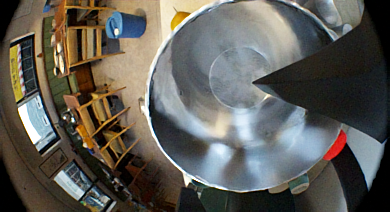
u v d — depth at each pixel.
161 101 0.138
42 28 0.596
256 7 0.067
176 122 0.172
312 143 0.104
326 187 0.160
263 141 0.195
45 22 0.608
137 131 1.931
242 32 0.141
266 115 0.236
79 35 1.270
